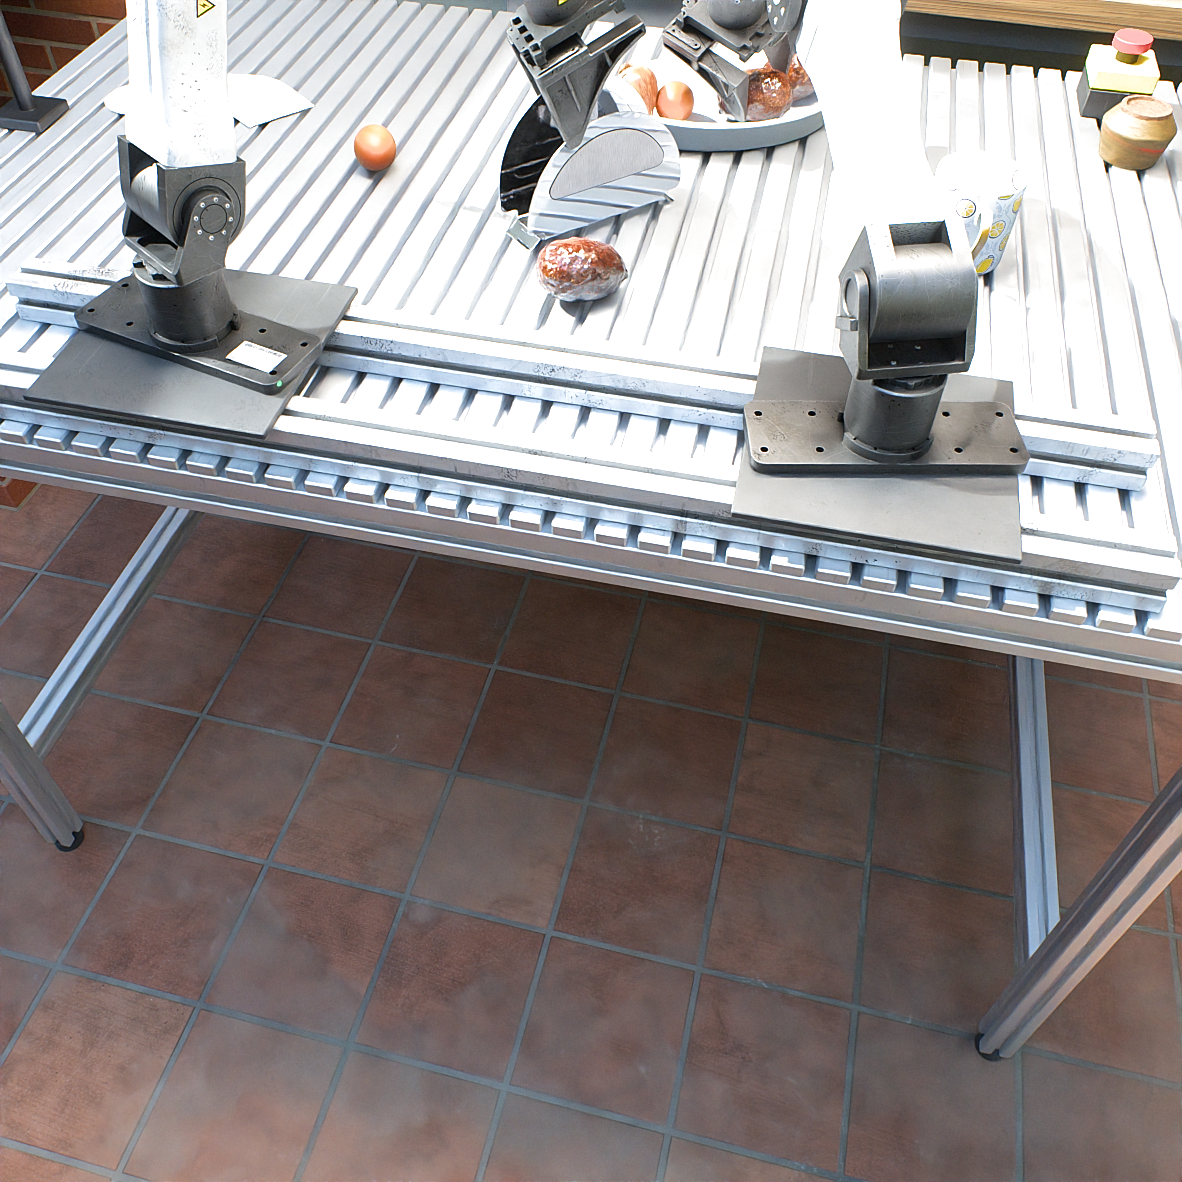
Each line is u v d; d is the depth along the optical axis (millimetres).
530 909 1500
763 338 984
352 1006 1410
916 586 775
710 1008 1414
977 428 801
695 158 1175
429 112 1238
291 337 863
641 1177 1282
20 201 1101
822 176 1154
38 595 1861
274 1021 1397
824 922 1492
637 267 1057
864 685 1757
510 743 1676
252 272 940
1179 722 1717
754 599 836
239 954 1453
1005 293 1015
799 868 1545
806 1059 1373
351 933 1474
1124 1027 1404
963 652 1804
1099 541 753
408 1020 1399
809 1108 1335
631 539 817
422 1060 1367
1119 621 756
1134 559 738
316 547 1943
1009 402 837
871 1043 1387
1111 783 1643
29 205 1096
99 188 1119
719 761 1660
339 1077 1354
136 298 896
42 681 1745
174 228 774
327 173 1145
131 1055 1366
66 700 1460
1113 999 1428
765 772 1648
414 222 1094
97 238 1057
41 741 1422
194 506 904
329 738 1681
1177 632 751
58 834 1505
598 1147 1303
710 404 877
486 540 854
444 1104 1333
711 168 1162
